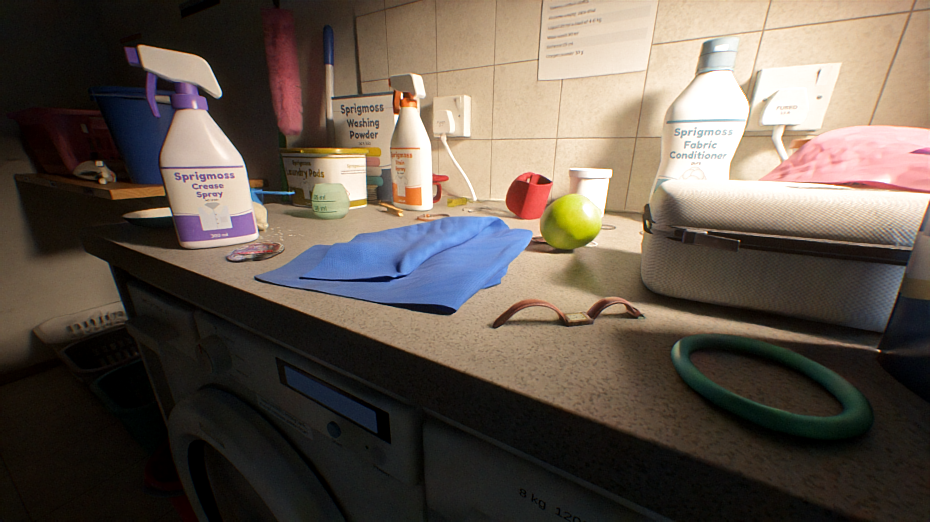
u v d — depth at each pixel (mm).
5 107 1424
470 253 359
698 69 497
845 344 214
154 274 394
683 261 256
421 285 279
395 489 325
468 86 768
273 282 304
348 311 254
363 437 314
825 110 482
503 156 772
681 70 572
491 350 205
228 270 339
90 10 1578
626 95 621
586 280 317
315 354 260
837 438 139
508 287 300
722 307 264
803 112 479
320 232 496
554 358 198
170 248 412
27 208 1518
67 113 1202
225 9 1126
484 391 182
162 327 503
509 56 705
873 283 210
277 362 359
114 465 1151
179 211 388
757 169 558
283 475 385
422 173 642
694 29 549
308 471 398
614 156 658
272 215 622
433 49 786
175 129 371
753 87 538
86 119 1255
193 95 371
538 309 259
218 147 392
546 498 219
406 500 321
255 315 293
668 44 571
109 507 1016
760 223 230
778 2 495
